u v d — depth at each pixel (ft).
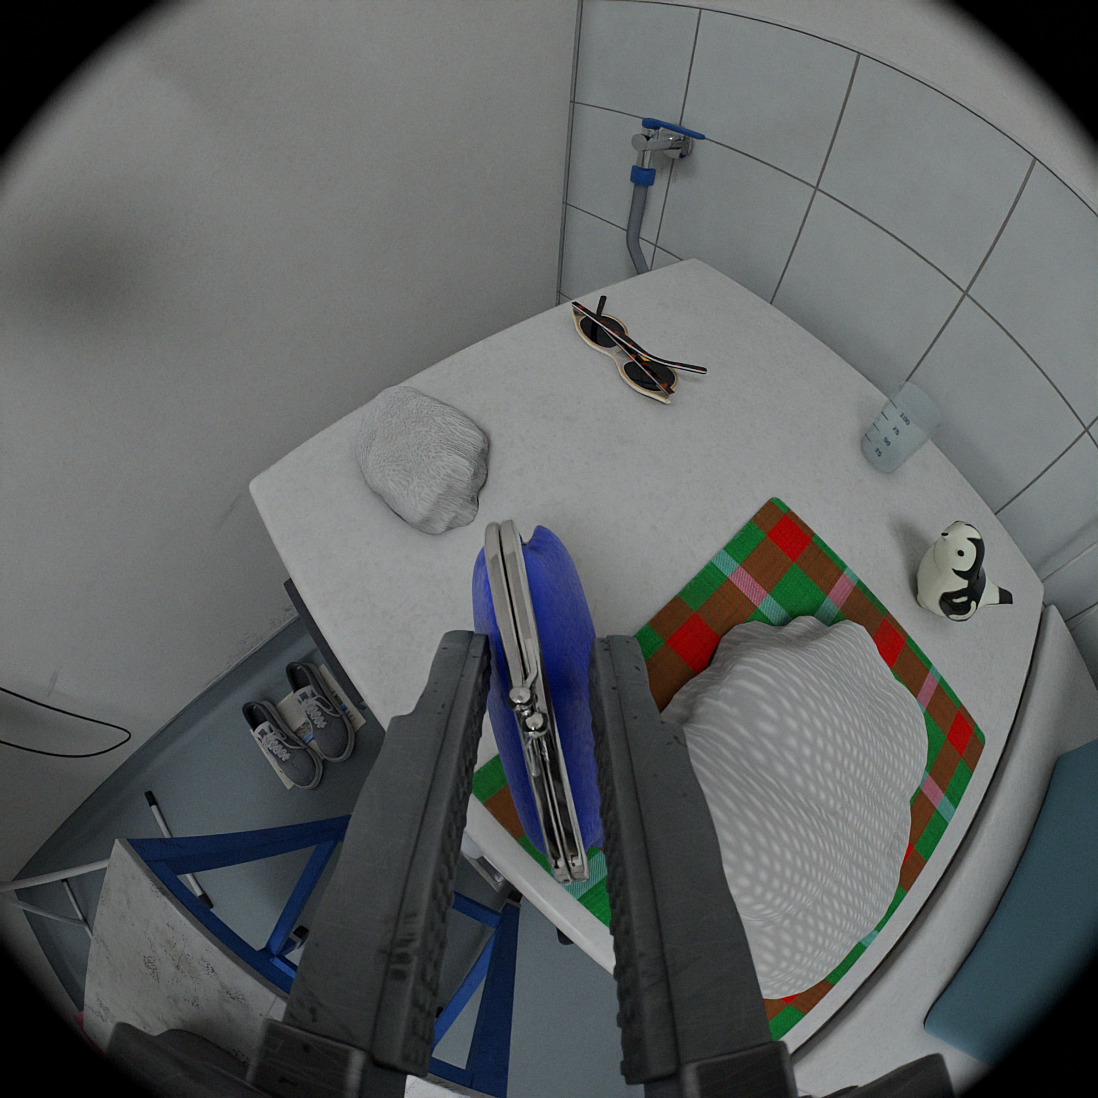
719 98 1.083
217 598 2.495
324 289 1.677
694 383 1.226
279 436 2.098
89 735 2.028
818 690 0.636
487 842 0.716
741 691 0.677
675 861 0.171
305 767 2.954
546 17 1.012
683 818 0.195
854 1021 0.469
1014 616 0.949
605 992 2.416
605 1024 2.254
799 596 0.943
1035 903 0.396
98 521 1.454
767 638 0.826
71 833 2.167
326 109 0.979
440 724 0.256
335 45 0.739
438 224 1.798
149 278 1.008
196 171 0.834
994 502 1.244
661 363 1.127
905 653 0.887
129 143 0.524
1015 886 0.524
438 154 1.467
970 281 0.880
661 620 0.908
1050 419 0.859
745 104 1.036
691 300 1.428
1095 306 0.471
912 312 1.159
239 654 3.046
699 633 0.898
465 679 0.305
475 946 2.583
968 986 0.372
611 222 2.001
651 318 1.355
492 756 0.787
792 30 0.622
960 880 0.615
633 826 0.194
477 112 1.370
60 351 0.852
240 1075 0.369
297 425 2.141
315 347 1.881
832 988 0.534
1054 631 0.927
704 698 0.711
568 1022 2.264
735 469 1.097
